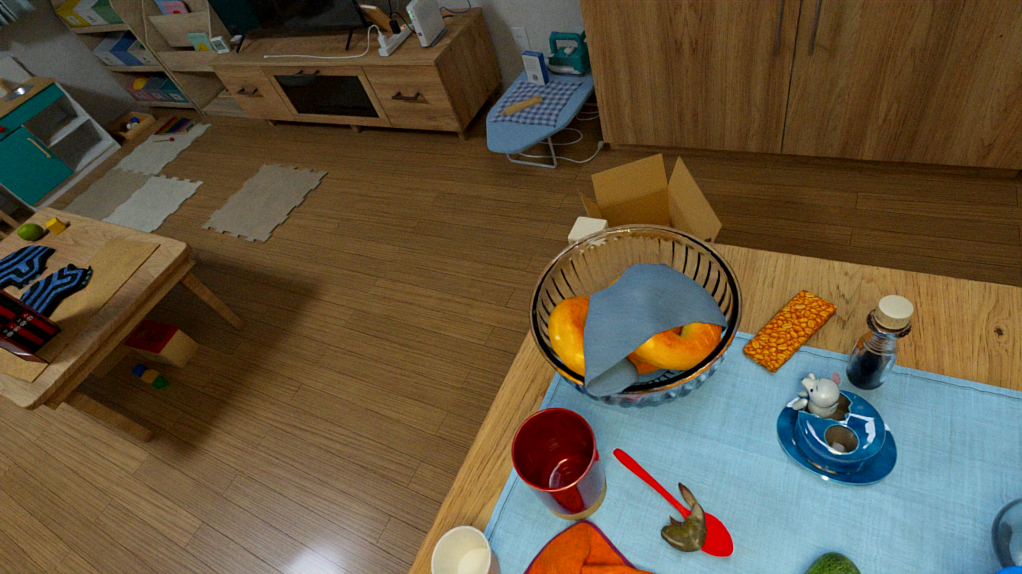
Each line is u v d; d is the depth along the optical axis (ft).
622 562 1.748
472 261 6.144
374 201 7.398
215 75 10.819
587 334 1.782
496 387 5.002
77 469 5.739
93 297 5.342
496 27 7.468
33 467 5.929
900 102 4.692
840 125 5.079
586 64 6.685
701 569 1.689
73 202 9.846
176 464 5.428
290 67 7.853
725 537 1.701
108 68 11.004
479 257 6.155
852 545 1.623
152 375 6.235
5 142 9.356
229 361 6.165
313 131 9.168
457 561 1.861
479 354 5.292
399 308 5.980
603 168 6.561
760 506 1.758
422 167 7.611
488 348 5.309
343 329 6.005
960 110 4.537
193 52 9.283
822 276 2.236
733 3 4.646
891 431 1.795
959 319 1.975
